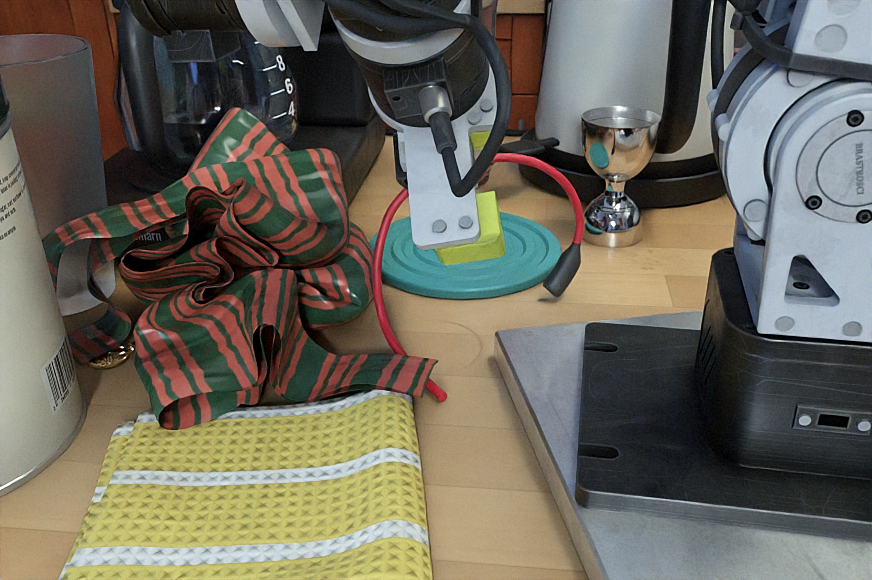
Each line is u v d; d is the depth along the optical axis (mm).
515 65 1677
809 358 292
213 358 394
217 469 354
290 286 399
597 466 320
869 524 291
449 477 355
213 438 370
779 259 278
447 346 450
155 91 478
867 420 297
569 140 631
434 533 326
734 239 354
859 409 297
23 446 353
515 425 386
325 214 451
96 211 451
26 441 354
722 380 312
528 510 336
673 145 557
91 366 438
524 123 1731
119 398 412
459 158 350
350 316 446
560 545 319
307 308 440
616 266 533
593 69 601
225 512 330
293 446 366
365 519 319
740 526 302
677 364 382
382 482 335
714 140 302
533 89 1696
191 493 341
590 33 595
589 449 333
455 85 336
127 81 473
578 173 624
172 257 423
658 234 577
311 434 372
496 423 388
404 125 361
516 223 585
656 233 578
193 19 301
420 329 467
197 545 315
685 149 613
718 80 332
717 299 326
